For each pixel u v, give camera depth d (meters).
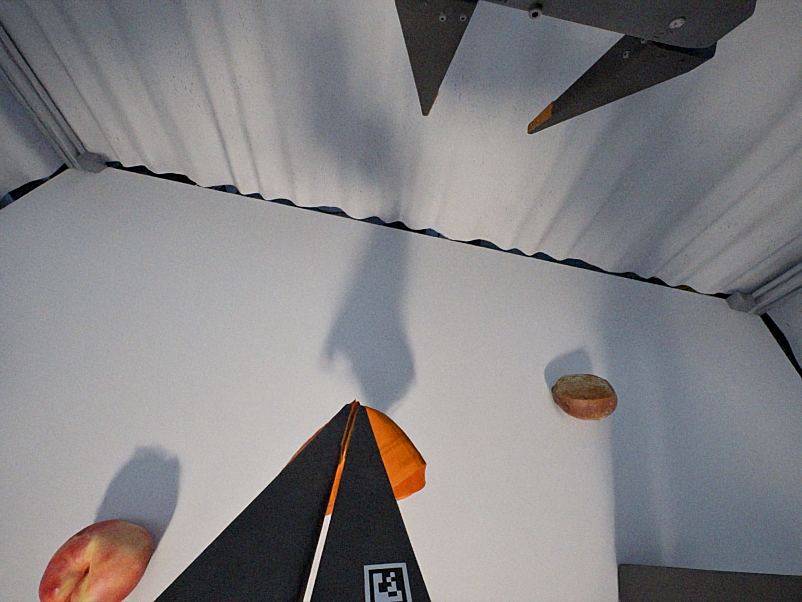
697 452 0.593
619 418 0.614
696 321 0.807
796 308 0.803
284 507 0.117
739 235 0.738
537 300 0.777
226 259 0.724
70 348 0.555
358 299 0.705
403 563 0.103
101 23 0.630
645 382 0.673
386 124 0.695
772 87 0.530
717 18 0.143
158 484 0.454
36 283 0.623
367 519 0.117
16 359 0.532
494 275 0.811
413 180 0.776
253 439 0.506
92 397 0.512
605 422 0.605
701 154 0.629
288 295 0.686
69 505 0.427
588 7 0.143
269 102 0.694
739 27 0.491
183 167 0.864
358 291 0.719
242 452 0.493
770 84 0.529
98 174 0.843
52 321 0.580
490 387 0.617
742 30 0.495
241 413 0.527
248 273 0.708
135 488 0.448
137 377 0.540
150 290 0.648
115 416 0.500
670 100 0.570
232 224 0.796
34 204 0.748
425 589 0.097
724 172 0.651
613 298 0.818
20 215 0.722
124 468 0.460
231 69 0.644
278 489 0.124
